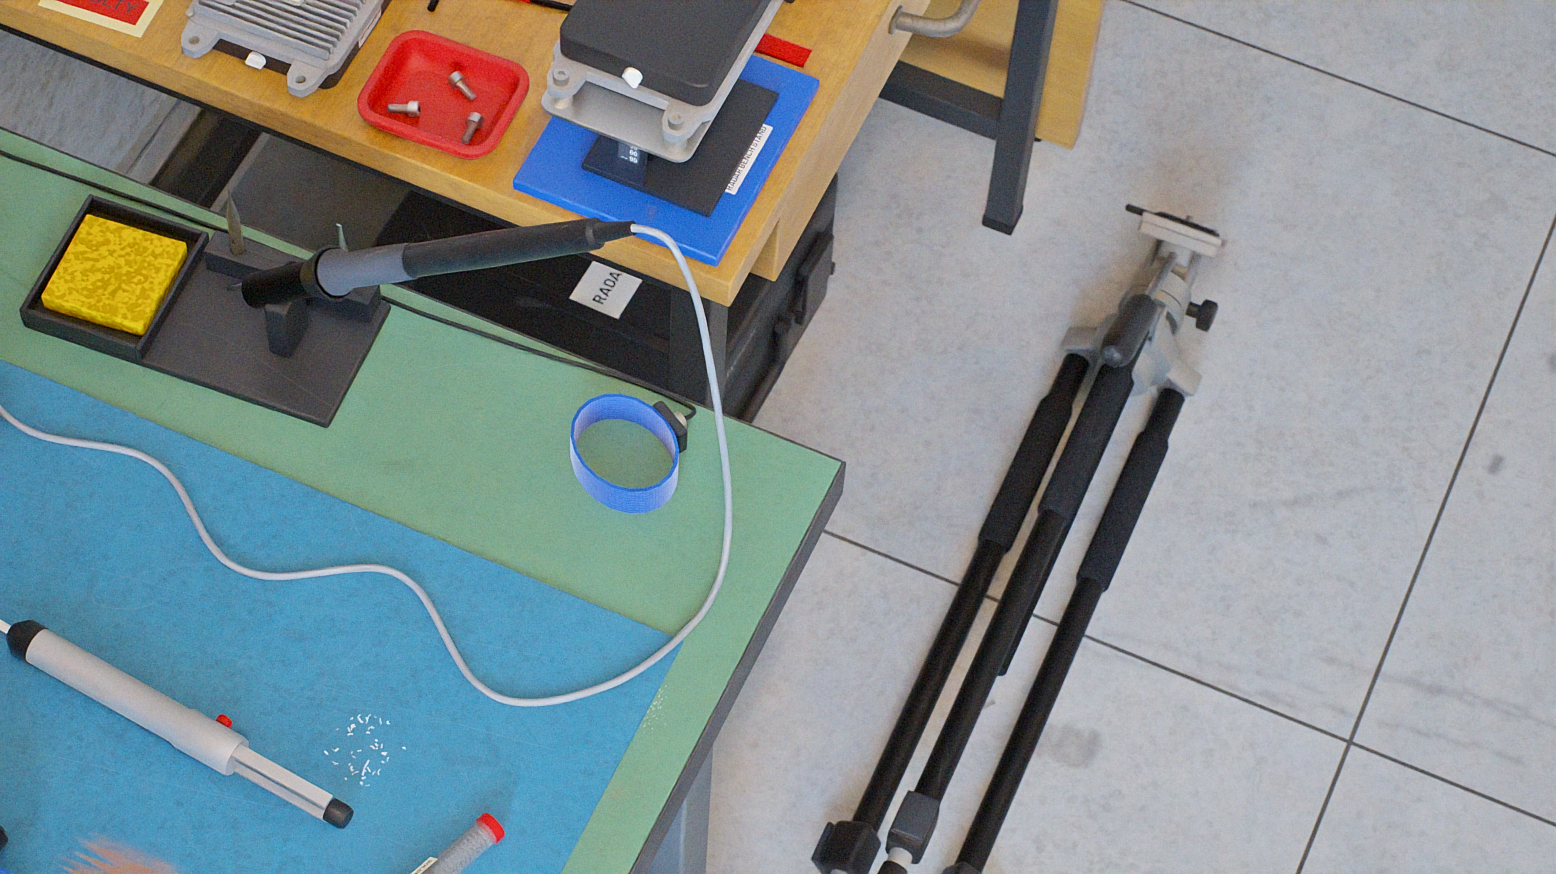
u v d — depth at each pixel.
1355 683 2.471
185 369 1.666
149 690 1.551
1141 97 2.771
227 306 1.688
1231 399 2.607
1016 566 2.403
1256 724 2.449
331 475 1.642
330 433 1.655
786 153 1.776
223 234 1.693
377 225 2.668
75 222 1.701
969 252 2.676
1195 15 2.823
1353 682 2.471
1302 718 2.453
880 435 2.576
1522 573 2.529
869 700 2.447
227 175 2.540
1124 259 2.678
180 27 1.808
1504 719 2.459
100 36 1.802
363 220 2.671
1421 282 2.677
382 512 1.631
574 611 1.602
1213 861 2.386
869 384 2.602
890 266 2.665
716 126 1.764
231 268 1.691
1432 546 2.540
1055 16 2.487
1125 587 2.509
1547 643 2.496
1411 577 2.524
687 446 1.659
